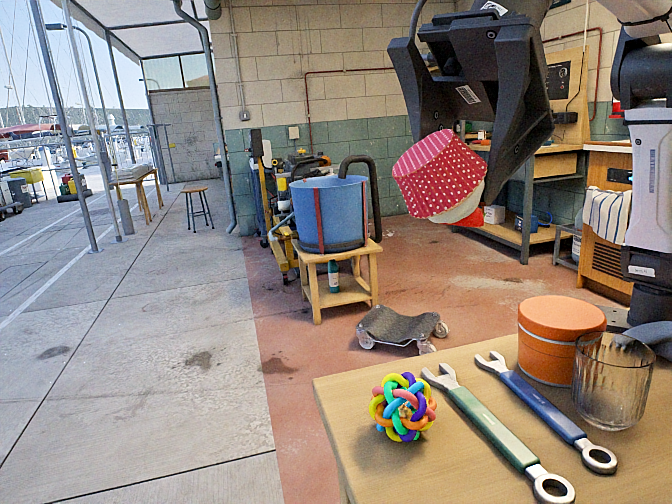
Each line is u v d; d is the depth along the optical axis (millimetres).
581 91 2858
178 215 6017
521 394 503
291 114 4343
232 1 3918
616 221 2190
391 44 317
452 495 388
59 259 4275
